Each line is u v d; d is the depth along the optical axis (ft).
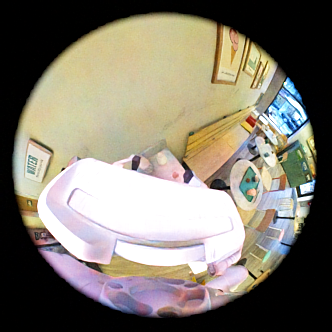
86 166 0.166
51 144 0.352
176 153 2.951
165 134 1.742
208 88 1.028
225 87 1.068
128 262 2.632
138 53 0.274
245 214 1.990
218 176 4.277
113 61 0.250
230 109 2.124
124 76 0.461
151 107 1.015
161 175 1.772
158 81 0.689
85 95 0.374
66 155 0.648
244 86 1.073
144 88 0.707
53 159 0.468
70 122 0.446
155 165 1.886
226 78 0.783
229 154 3.208
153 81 0.666
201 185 0.310
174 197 0.192
